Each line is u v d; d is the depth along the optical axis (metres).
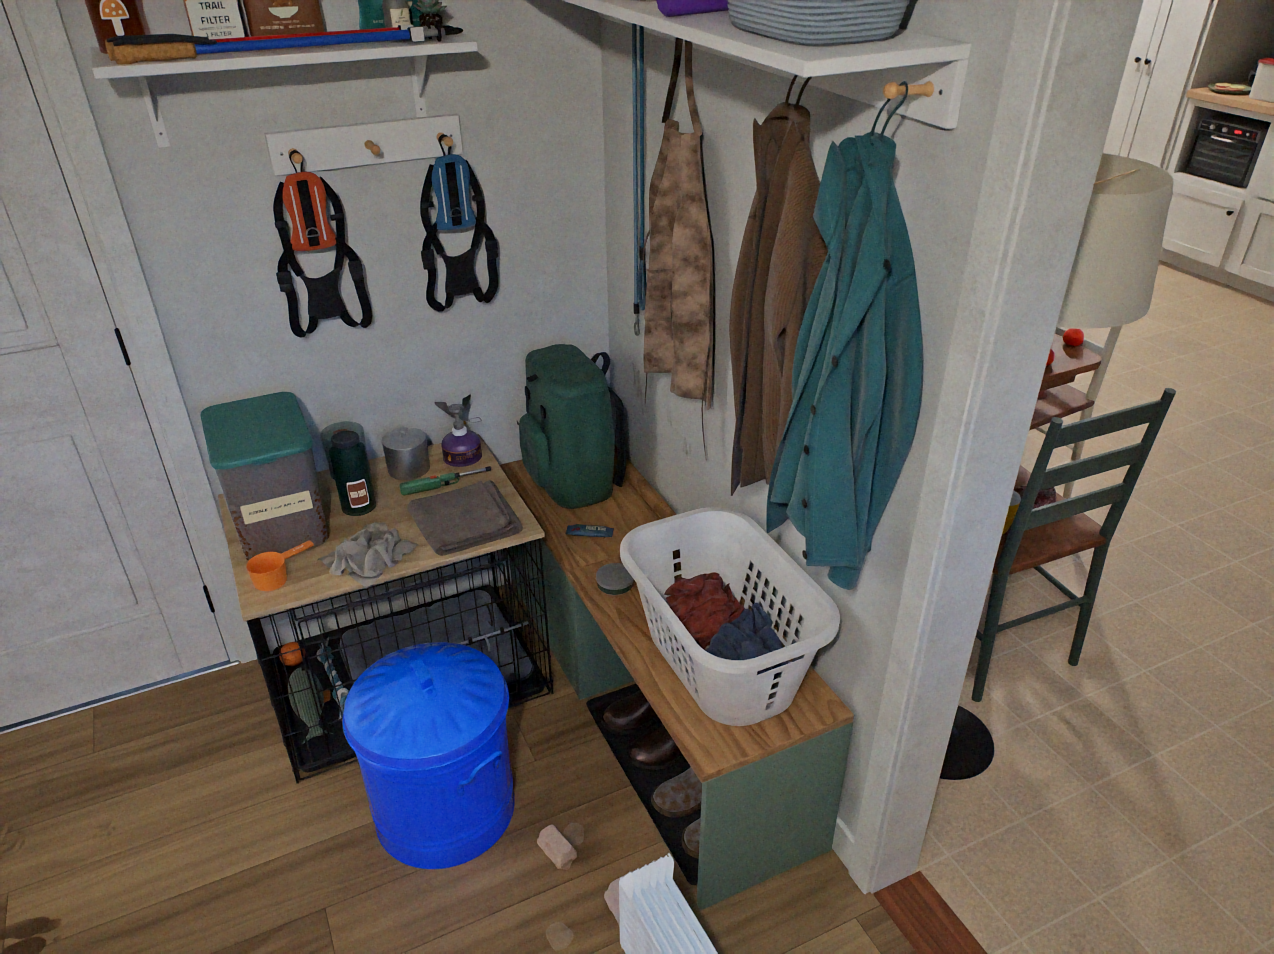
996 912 2.124
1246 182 4.937
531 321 2.646
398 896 2.159
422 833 2.142
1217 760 2.477
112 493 2.380
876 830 2.032
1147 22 5.117
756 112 1.806
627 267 2.535
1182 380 4.238
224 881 2.194
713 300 2.144
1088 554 3.197
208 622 2.679
